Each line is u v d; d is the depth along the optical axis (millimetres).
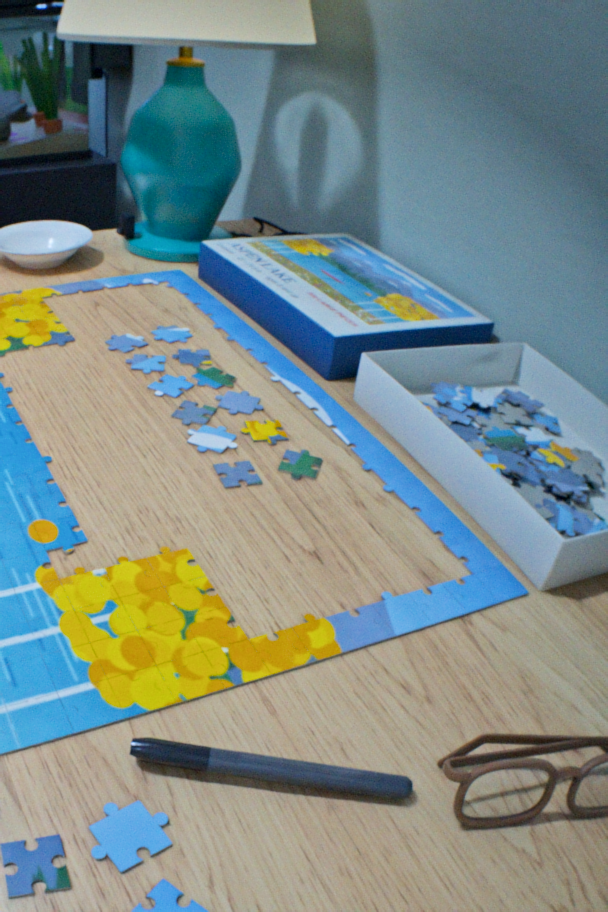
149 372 659
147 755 380
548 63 504
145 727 407
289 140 894
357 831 364
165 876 349
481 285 689
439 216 706
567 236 564
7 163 1270
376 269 753
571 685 425
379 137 738
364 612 462
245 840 362
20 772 388
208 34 596
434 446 552
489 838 358
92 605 464
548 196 565
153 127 744
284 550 503
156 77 1156
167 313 750
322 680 429
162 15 588
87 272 829
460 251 698
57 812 372
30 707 413
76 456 573
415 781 383
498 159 600
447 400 614
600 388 592
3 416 608
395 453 584
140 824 366
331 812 372
